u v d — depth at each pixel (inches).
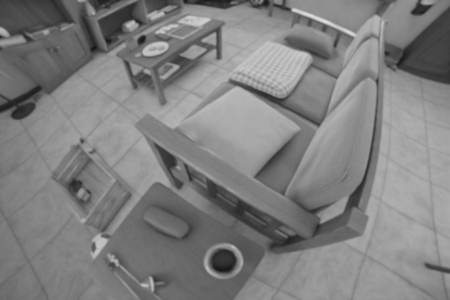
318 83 45.27
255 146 30.61
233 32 91.29
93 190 47.60
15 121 62.62
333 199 18.14
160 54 51.89
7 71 61.87
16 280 34.58
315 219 21.82
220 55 75.77
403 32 83.00
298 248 27.44
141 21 95.46
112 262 20.27
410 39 83.28
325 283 35.32
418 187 47.03
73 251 38.10
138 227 23.22
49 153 53.92
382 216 42.95
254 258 21.44
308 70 48.25
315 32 52.34
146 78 62.84
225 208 36.37
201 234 23.09
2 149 54.73
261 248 22.09
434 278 35.00
